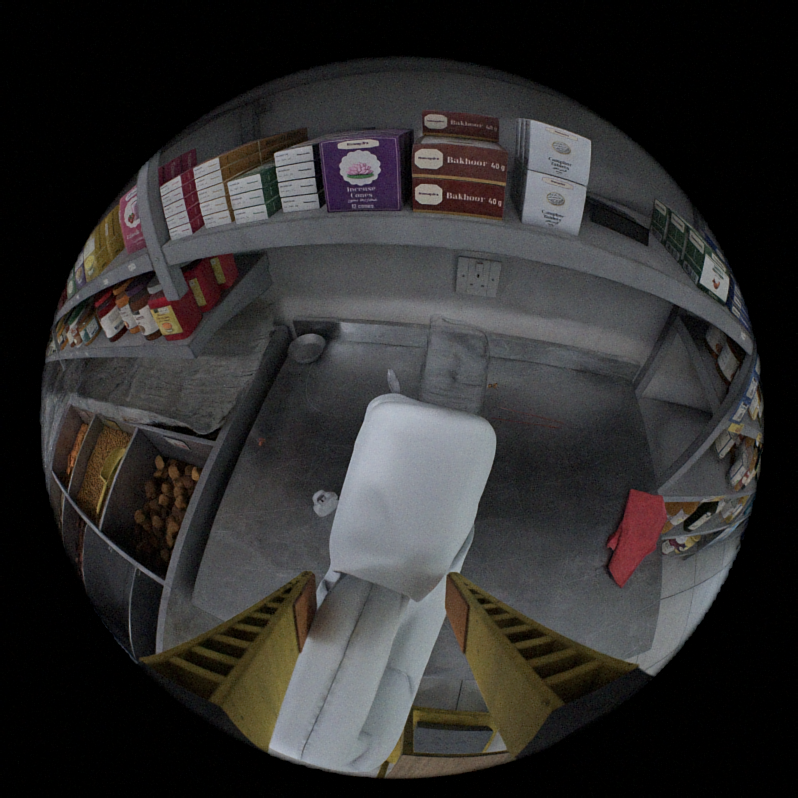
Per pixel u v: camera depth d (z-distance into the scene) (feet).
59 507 1.777
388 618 0.352
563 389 2.358
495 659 0.223
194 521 1.708
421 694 3.154
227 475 2.081
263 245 1.038
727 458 2.070
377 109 1.225
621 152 1.005
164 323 1.467
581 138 0.552
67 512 1.639
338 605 0.356
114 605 1.584
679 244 0.832
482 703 2.994
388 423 0.429
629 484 1.871
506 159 0.704
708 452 2.149
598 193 1.372
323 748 0.254
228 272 1.793
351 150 0.749
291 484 1.969
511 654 0.201
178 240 1.020
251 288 2.121
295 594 0.335
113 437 2.275
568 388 2.364
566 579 1.565
